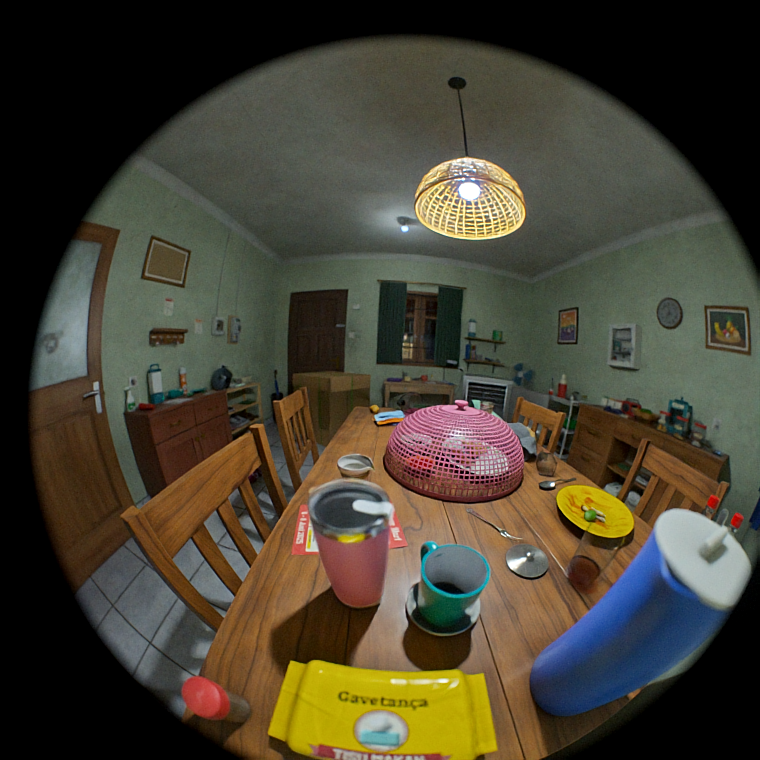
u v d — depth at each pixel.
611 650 0.051
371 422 1.097
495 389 2.534
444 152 0.864
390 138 0.741
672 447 0.804
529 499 0.500
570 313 2.340
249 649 0.123
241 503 1.339
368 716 0.062
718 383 0.504
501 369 3.523
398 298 3.067
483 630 0.194
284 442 0.808
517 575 0.282
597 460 1.594
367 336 3.269
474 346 3.227
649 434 1.032
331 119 0.495
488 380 2.466
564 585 0.239
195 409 1.206
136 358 0.796
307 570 0.280
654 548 0.069
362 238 2.378
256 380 2.753
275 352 3.211
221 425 1.550
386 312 3.146
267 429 2.967
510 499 0.507
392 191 1.411
